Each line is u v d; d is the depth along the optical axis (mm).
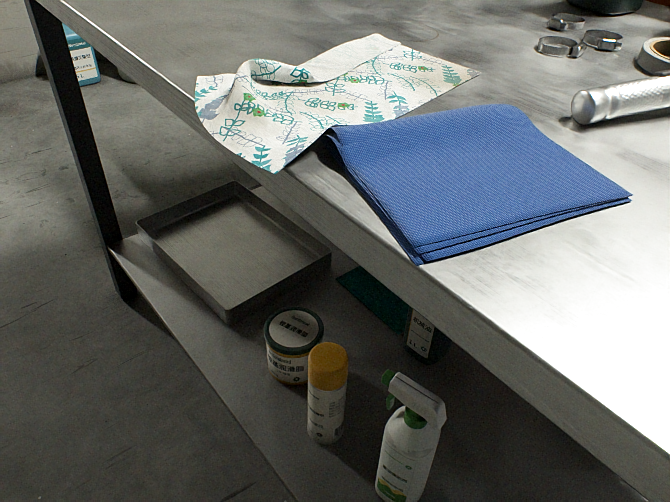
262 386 1030
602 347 281
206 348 1095
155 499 1058
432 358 1064
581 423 268
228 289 1221
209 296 1145
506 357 292
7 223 1699
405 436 753
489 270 324
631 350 280
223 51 580
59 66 1048
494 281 317
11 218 1719
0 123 2191
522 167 406
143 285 1226
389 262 344
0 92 2407
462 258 332
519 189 383
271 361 1014
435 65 567
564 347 280
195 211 1437
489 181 389
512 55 601
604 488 900
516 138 433
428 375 1063
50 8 750
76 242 1641
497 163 409
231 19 661
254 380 1040
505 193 378
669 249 346
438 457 932
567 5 759
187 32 621
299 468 907
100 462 1112
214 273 1259
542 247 343
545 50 607
